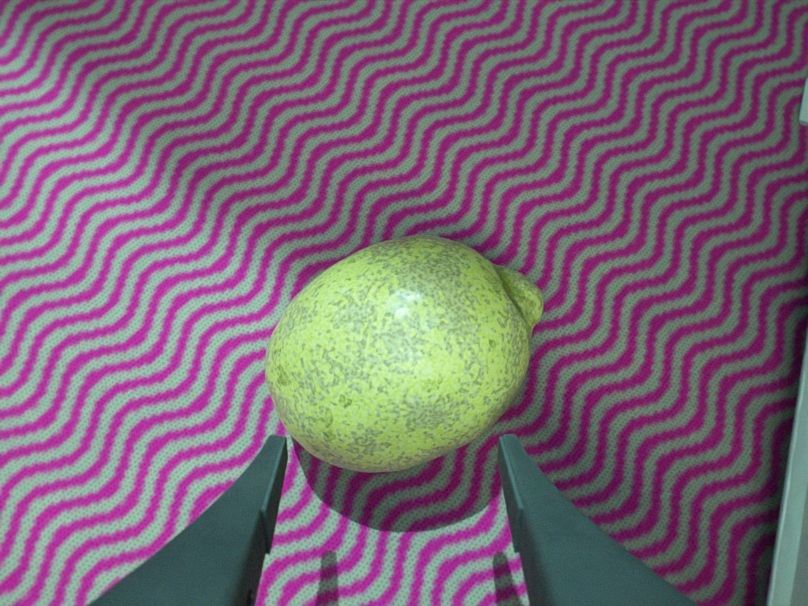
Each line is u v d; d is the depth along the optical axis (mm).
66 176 276
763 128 303
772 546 251
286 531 242
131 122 285
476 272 200
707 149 298
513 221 283
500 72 303
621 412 262
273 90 294
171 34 298
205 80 293
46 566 234
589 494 252
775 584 221
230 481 246
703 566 247
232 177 280
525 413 260
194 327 261
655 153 296
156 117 286
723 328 275
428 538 244
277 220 276
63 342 257
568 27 313
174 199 276
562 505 150
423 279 192
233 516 146
